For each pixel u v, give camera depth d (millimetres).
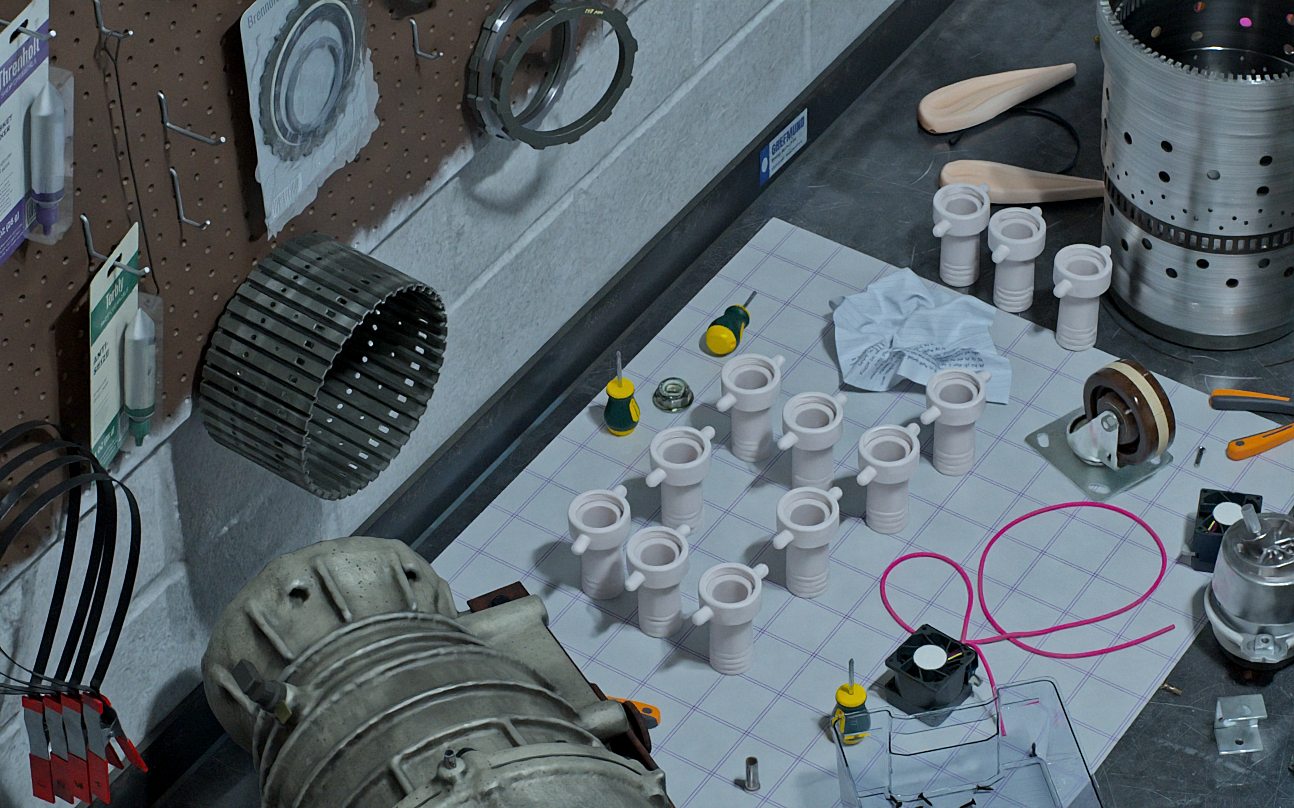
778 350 3447
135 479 2841
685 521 3248
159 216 2675
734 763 3053
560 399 3405
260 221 2800
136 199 2640
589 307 3395
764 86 3559
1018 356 3428
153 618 2947
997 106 3696
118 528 2846
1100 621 3161
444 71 2955
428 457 3255
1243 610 3049
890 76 3767
